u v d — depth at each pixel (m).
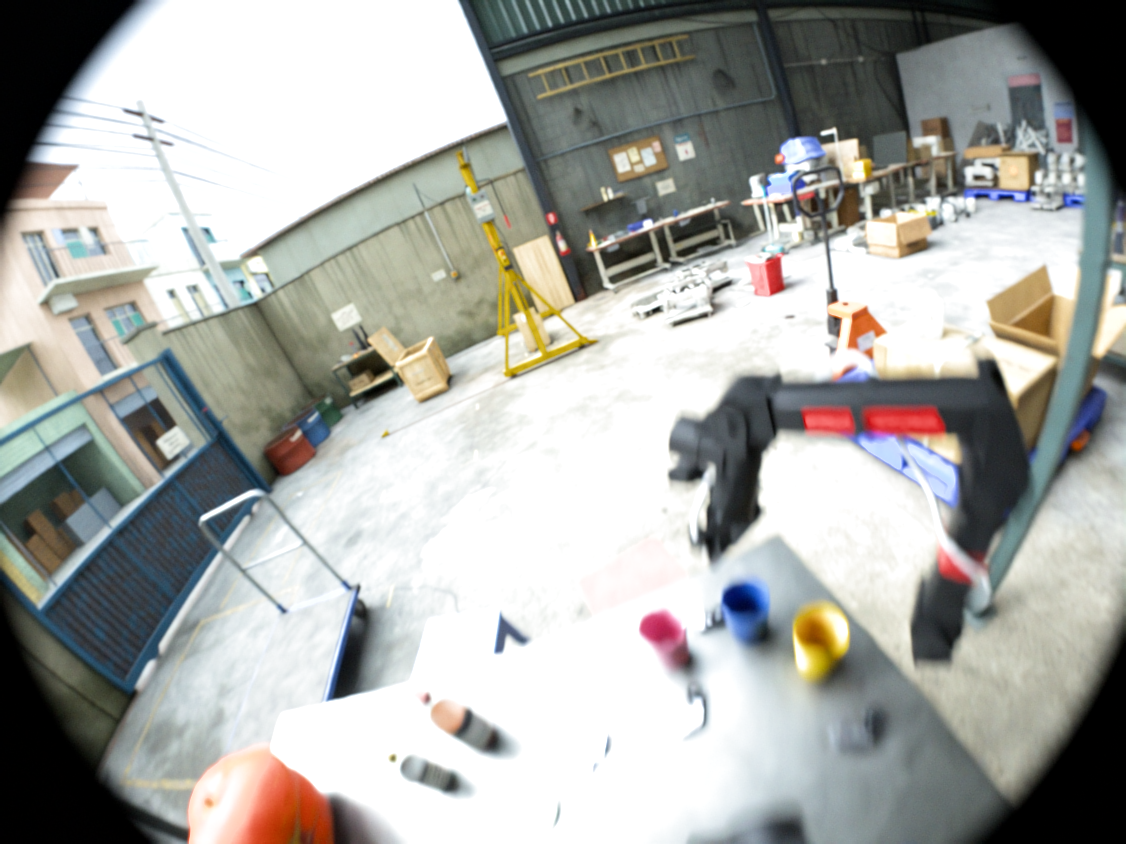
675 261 6.495
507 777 0.476
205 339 4.010
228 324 4.538
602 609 1.007
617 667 0.589
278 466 4.390
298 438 4.510
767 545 0.680
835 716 0.397
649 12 4.533
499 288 5.784
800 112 5.686
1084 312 0.398
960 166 5.199
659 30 4.756
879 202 4.789
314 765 0.547
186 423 3.493
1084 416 0.974
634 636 0.628
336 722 0.628
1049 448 0.541
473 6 4.189
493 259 5.903
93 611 1.678
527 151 5.190
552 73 4.863
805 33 5.023
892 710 0.367
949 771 0.270
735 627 0.515
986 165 4.196
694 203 6.121
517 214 5.687
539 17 4.441
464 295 6.042
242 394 4.432
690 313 3.776
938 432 0.256
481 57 4.475
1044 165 3.741
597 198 5.813
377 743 0.572
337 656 1.450
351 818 0.449
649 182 5.845
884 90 5.622
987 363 0.235
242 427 4.234
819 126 5.845
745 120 5.629
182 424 3.485
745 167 5.991
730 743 0.426
